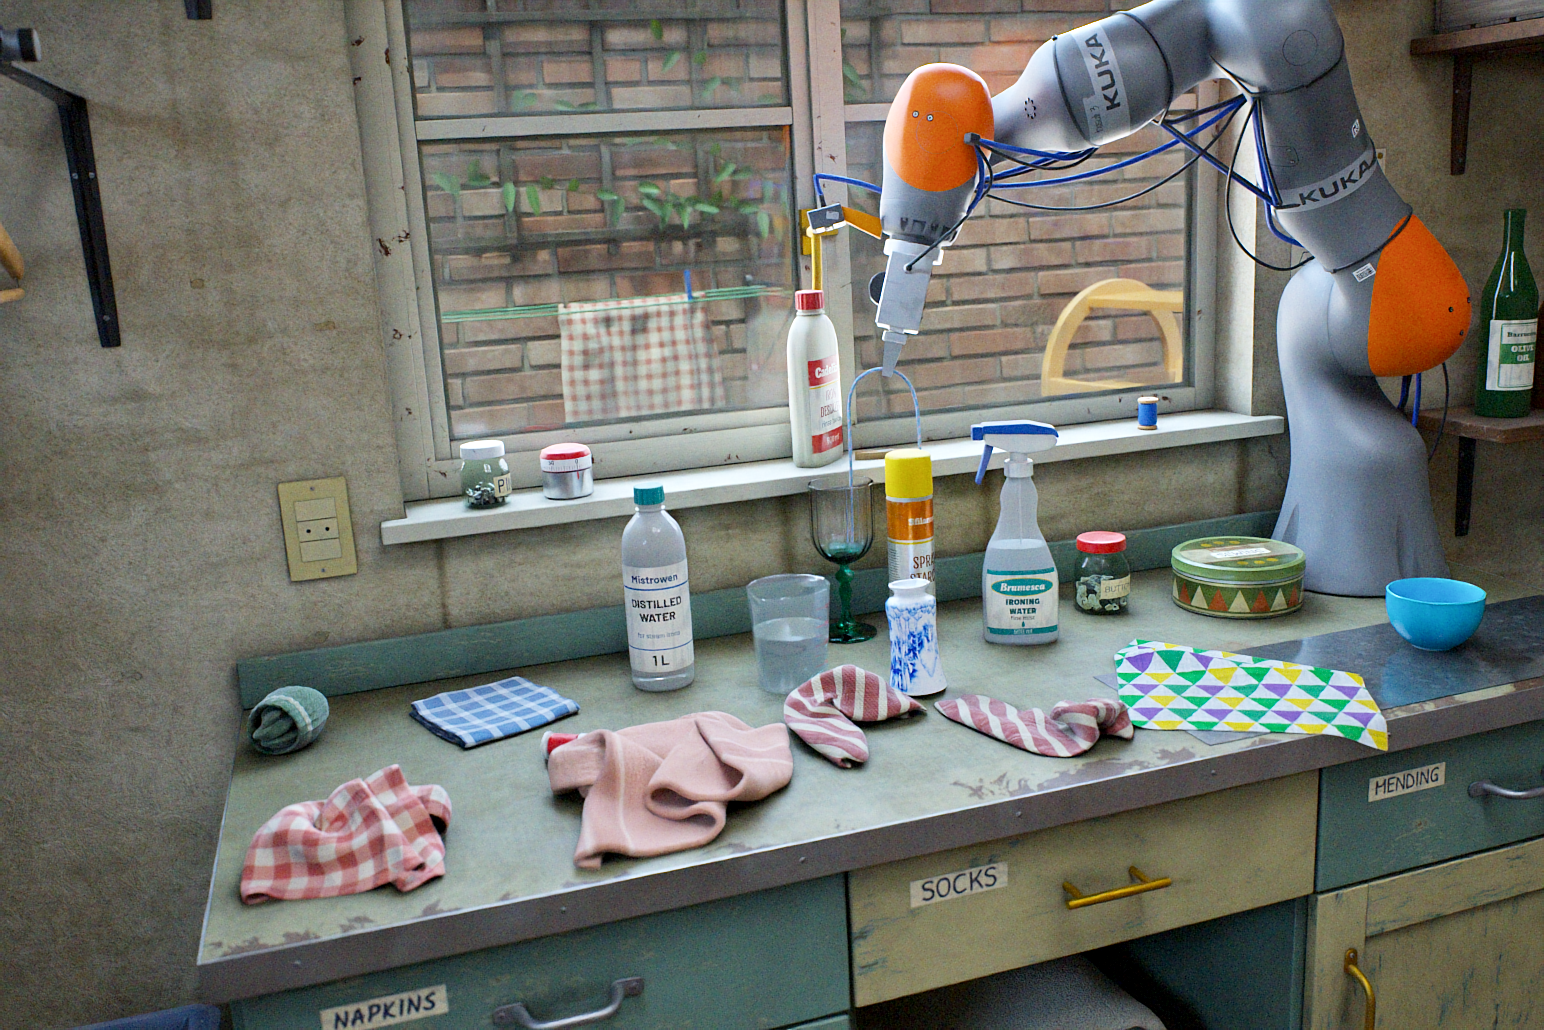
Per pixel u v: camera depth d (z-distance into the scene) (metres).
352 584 1.579
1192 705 1.396
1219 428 1.880
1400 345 1.657
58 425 1.445
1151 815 1.297
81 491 1.466
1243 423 1.891
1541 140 1.993
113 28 1.385
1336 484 1.735
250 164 1.452
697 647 1.679
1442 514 2.079
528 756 1.370
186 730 1.553
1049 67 1.535
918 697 1.470
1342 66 1.478
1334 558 1.737
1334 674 1.436
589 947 1.137
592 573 1.668
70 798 1.528
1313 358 1.748
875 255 3.402
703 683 1.551
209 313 1.470
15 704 1.489
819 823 1.186
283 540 1.544
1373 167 1.597
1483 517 2.107
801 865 1.157
